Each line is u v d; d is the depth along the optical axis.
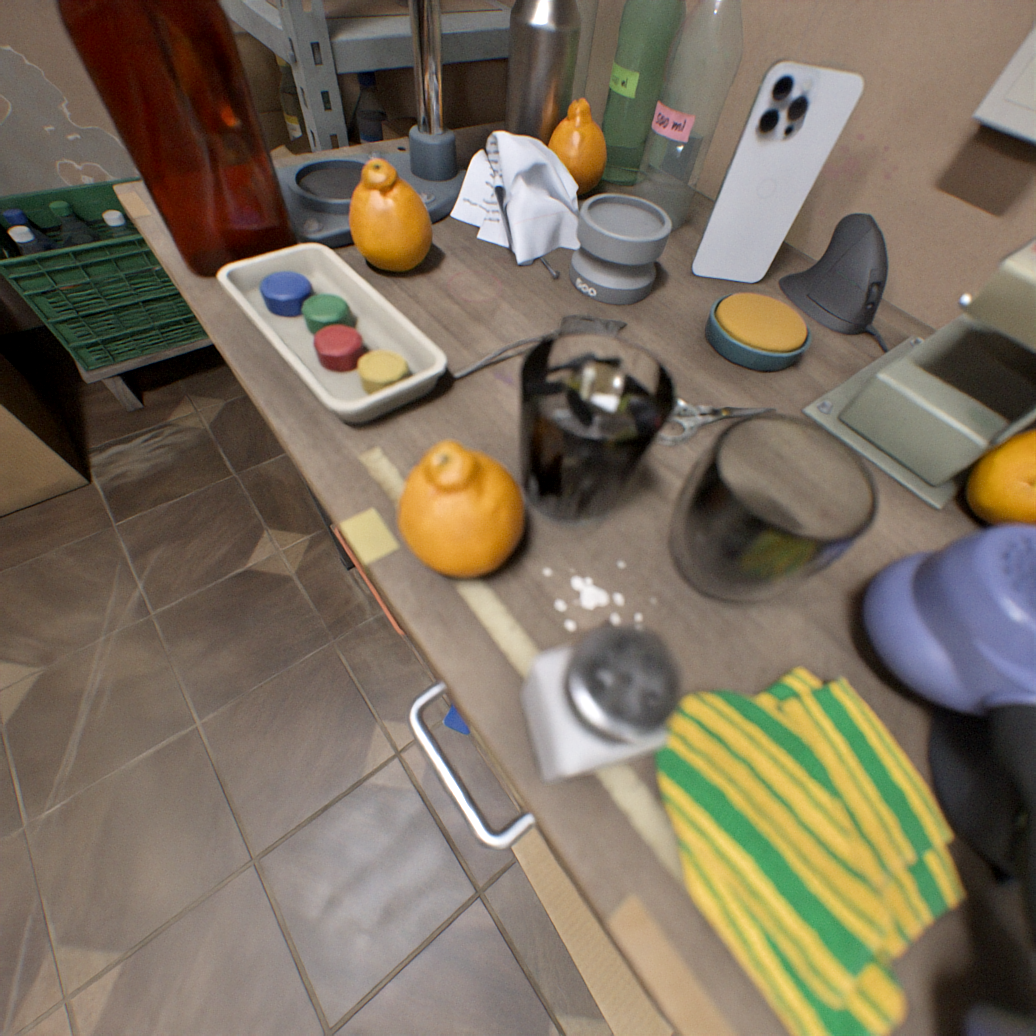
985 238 0.428
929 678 0.227
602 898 0.202
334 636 1.052
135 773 0.879
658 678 0.156
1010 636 0.197
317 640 1.043
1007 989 0.199
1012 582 0.200
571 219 0.465
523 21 0.462
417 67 0.436
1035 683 0.197
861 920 0.177
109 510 1.163
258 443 1.316
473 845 0.872
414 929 0.801
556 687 0.177
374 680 1.010
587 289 0.436
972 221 0.429
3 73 1.003
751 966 0.186
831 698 0.244
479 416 0.346
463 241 0.473
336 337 0.347
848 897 0.182
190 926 0.775
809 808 0.206
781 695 0.249
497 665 0.250
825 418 0.378
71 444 1.216
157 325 1.223
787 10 0.458
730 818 0.197
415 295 0.417
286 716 0.956
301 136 1.014
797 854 0.191
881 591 0.251
